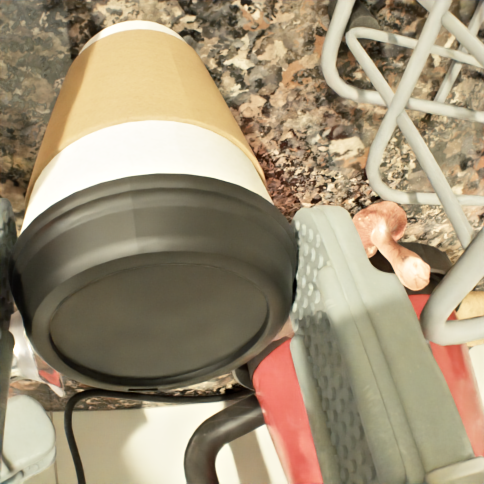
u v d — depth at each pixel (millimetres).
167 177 86
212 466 300
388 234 252
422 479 62
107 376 115
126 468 384
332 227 106
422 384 75
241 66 176
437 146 230
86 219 84
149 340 107
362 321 86
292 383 278
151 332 104
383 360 79
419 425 69
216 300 100
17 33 144
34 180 106
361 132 214
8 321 102
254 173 108
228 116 119
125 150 92
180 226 84
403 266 223
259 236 92
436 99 179
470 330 112
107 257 81
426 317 99
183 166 90
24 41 148
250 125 200
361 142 219
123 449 396
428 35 95
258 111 195
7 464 164
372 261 277
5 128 174
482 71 194
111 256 81
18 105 168
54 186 93
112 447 395
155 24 149
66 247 83
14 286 95
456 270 88
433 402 72
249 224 91
